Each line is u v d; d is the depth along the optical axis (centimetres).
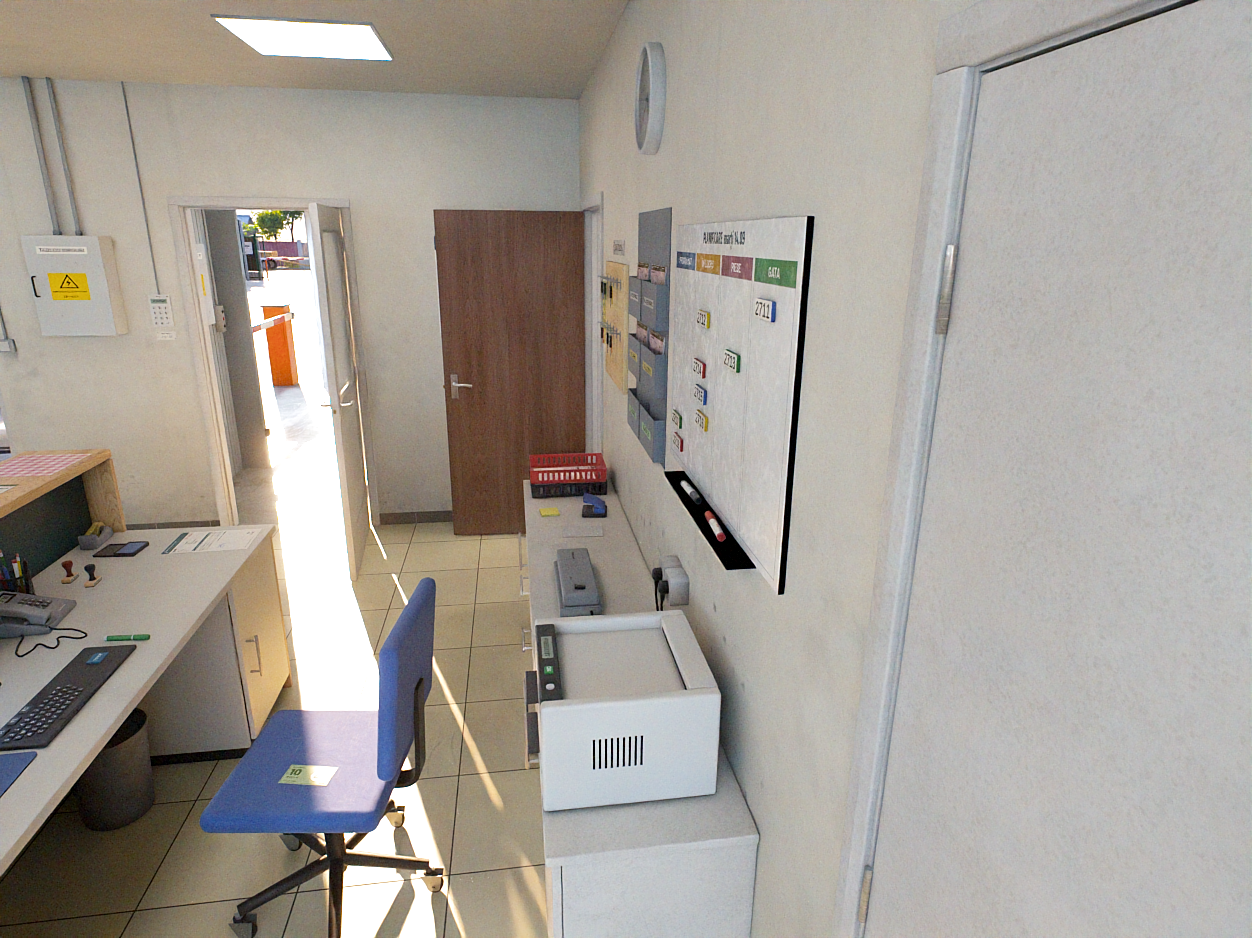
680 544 208.5
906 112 83.3
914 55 81.3
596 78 359.9
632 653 166.7
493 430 469.8
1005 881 71.0
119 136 417.7
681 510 205.7
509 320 450.2
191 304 447.6
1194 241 49.1
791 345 116.4
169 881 226.0
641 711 145.3
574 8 270.8
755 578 142.8
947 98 73.3
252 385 607.8
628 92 268.8
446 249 435.8
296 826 187.8
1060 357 61.4
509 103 442.7
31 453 279.4
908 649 87.4
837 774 108.2
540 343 455.6
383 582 422.7
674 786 151.9
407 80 398.9
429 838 243.2
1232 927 48.1
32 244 414.1
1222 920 48.8
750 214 138.2
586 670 159.9
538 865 233.2
